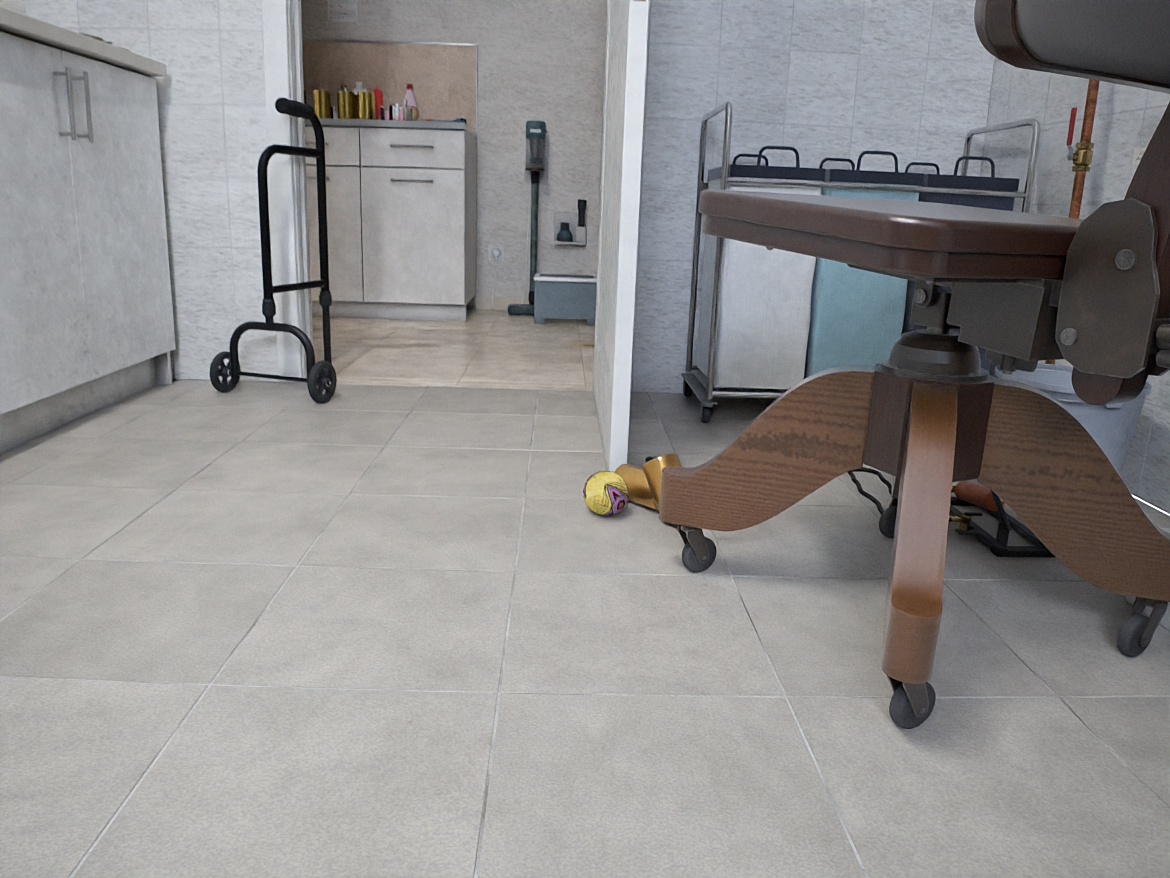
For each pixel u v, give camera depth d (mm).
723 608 1185
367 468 1751
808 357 2218
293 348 2507
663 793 800
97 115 1976
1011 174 2261
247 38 2296
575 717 918
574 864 707
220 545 1335
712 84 2356
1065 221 1001
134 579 1203
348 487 1630
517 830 745
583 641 1082
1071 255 882
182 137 2358
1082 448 1040
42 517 1417
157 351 2335
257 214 2419
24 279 1724
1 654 988
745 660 1048
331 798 775
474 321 4012
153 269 2295
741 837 745
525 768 830
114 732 854
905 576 884
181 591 1173
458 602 1176
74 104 1877
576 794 795
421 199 3810
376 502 1555
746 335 2157
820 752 869
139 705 903
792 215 968
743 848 732
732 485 1214
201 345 2512
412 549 1350
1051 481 1061
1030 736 903
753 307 2140
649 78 2349
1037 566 1362
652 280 2494
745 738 890
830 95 2370
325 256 2490
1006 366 992
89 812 739
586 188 4345
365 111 3742
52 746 826
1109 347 851
